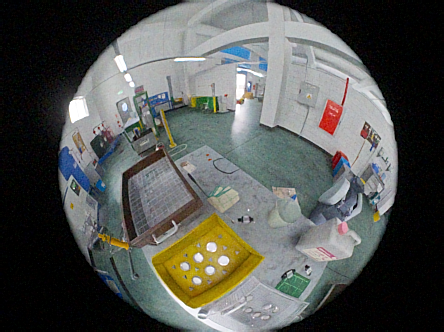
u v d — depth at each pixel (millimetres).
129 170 381
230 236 354
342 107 1095
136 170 419
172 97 4813
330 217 641
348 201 459
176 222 271
